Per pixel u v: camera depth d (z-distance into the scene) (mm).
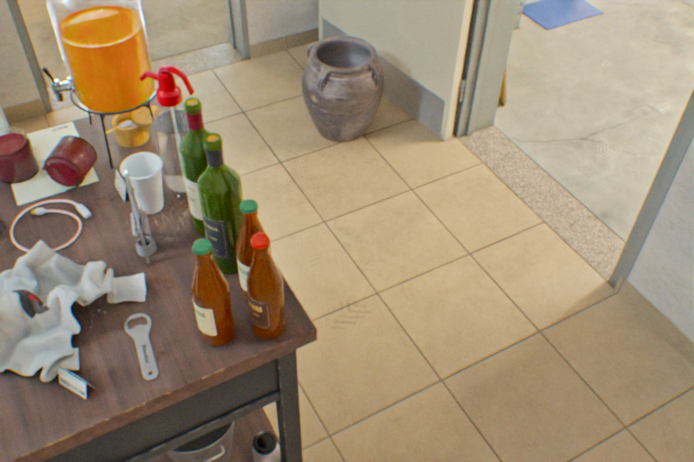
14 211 1435
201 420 1324
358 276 2488
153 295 1288
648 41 3683
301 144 3010
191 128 1233
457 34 2683
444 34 2742
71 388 1141
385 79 3191
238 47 3501
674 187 2083
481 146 3027
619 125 3156
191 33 3642
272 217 2690
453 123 3041
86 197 1469
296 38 3535
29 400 1130
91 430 1106
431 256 2564
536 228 2679
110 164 1525
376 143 3026
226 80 3342
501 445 2042
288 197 2772
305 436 2048
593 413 2122
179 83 3316
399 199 2778
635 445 2051
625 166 2952
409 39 2930
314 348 2267
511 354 2267
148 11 3795
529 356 2263
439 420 2094
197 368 1179
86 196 1472
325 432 2059
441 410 2118
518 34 3705
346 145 3012
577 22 3809
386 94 3236
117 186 1486
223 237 1251
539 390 2175
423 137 3063
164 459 1758
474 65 2816
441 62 2829
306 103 2924
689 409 2139
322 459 1999
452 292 2446
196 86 3301
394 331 2322
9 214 1429
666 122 3179
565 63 3513
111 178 1513
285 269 2504
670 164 2064
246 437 1804
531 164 2948
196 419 1313
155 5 3843
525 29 3744
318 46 2864
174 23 3710
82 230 1401
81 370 1172
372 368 2218
